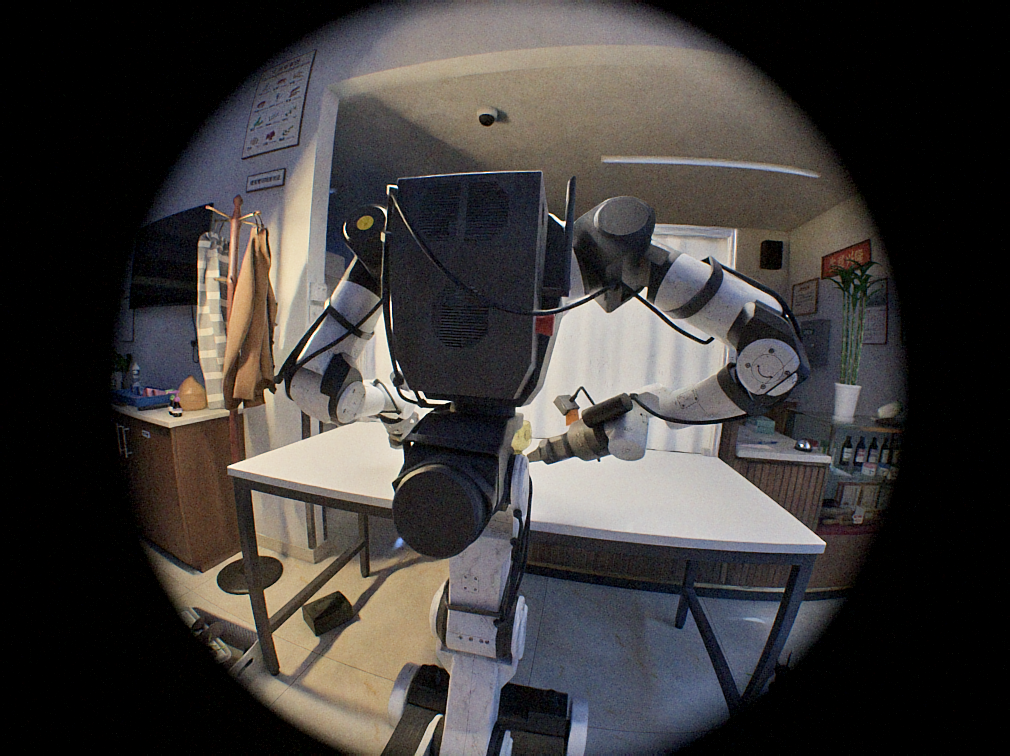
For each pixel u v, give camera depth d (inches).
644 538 29.62
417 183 17.57
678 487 40.43
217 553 62.82
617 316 55.73
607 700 42.80
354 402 23.85
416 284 17.93
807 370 15.93
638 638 54.51
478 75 60.34
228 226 66.12
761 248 122.72
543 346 20.68
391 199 17.42
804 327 107.12
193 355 70.31
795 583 27.92
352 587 63.19
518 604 26.97
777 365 16.49
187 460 56.84
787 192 91.50
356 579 65.67
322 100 58.98
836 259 93.15
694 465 48.91
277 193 62.71
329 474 38.36
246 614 51.64
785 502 58.77
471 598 25.55
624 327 55.72
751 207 106.49
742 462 59.94
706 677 45.45
